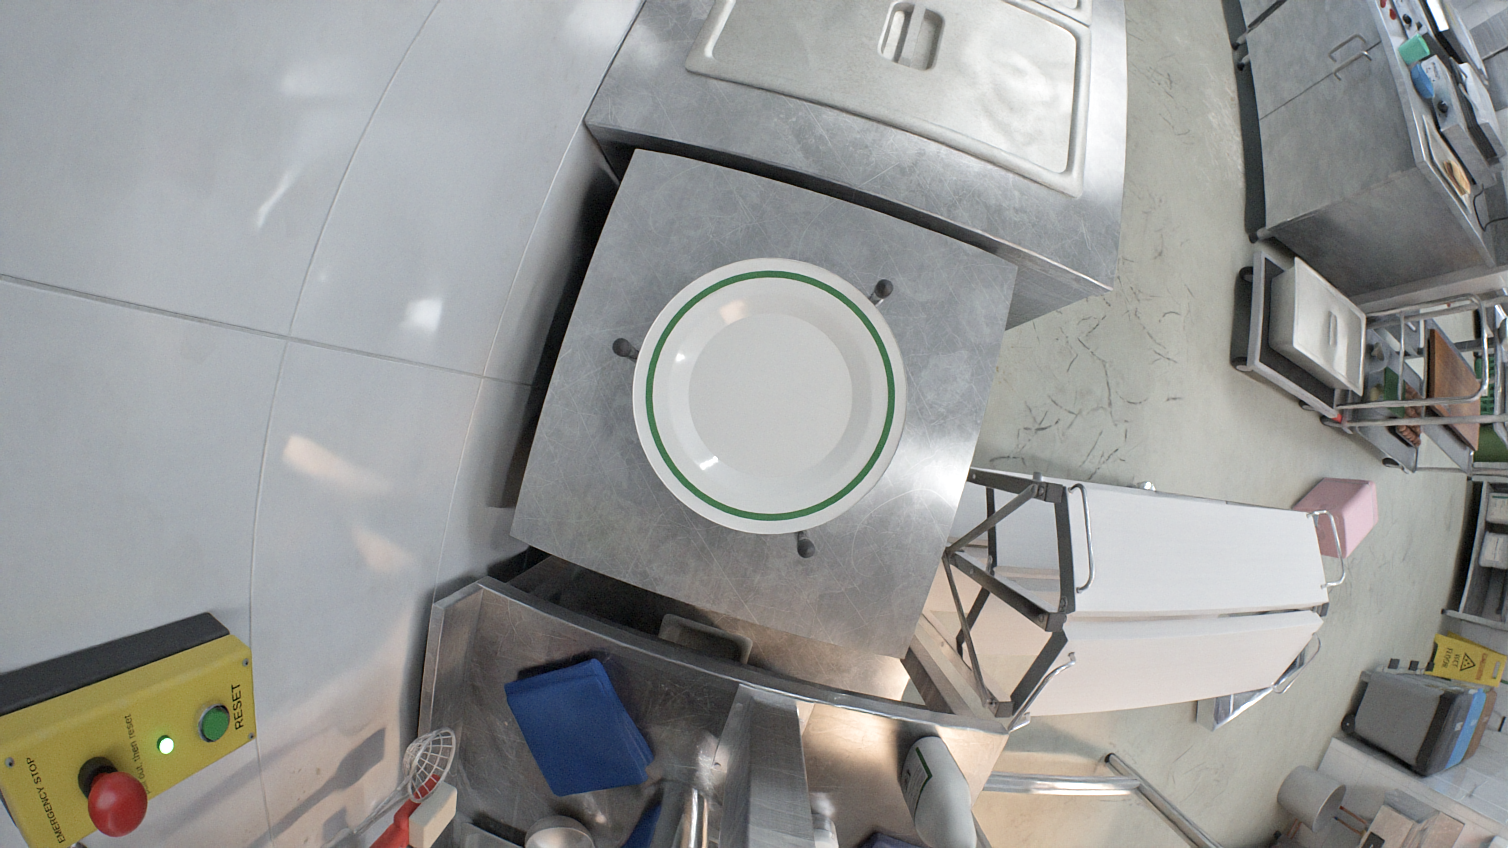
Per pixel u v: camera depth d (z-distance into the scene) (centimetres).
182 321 18.3
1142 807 141.8
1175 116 152.8
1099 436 147.8
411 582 51.0
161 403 17.8
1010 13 59.9
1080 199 58.7
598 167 69.4
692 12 59.7
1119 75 59.6
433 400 48.7
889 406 50.5
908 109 59.1
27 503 8.8
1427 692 96.4
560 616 61.7
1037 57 59.6
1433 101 59.7
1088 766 143.1
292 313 27.3
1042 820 142.2
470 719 60.2
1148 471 147.4
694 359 52.0
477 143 41.7
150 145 12.7
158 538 18.1
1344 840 98.8
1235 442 147.7
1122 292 149.7
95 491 13.4
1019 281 68.3
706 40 58.9
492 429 63.7
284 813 28.2
